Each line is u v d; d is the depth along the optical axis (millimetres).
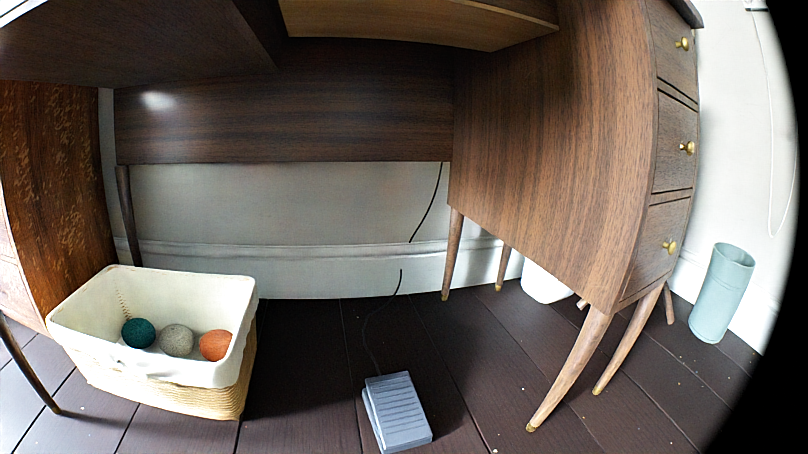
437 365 527
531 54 379
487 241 812
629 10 166
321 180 776
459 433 338
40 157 462
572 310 605
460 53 631
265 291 813
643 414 168
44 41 207
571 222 313
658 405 155
